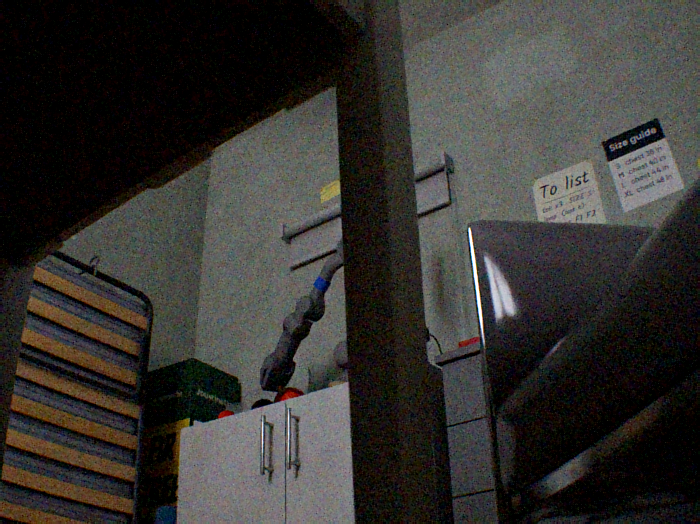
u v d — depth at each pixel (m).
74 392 2.013
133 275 2.815
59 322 2.049
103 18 0.603
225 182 3.304
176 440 2.412
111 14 0.600
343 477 1.768
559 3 2.486
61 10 0.588
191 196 3.252
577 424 0.688
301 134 3.095
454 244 2.301
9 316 0.926
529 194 2.260
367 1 0.658
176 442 2.408
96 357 2.125
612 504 0.908
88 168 0.793
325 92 3.110
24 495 1.767
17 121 0.713
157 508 2.167
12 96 0.678
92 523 1.902
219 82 0.688
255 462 1.965
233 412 2.319
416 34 2.823
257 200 3.101
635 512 1.312
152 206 3.024
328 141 2.965
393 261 0.520
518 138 2.371
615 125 2.152
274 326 2.734
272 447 1.949
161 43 0.637
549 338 0.946
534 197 2.242
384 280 0.515
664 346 0.540
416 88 2.770
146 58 0.652
